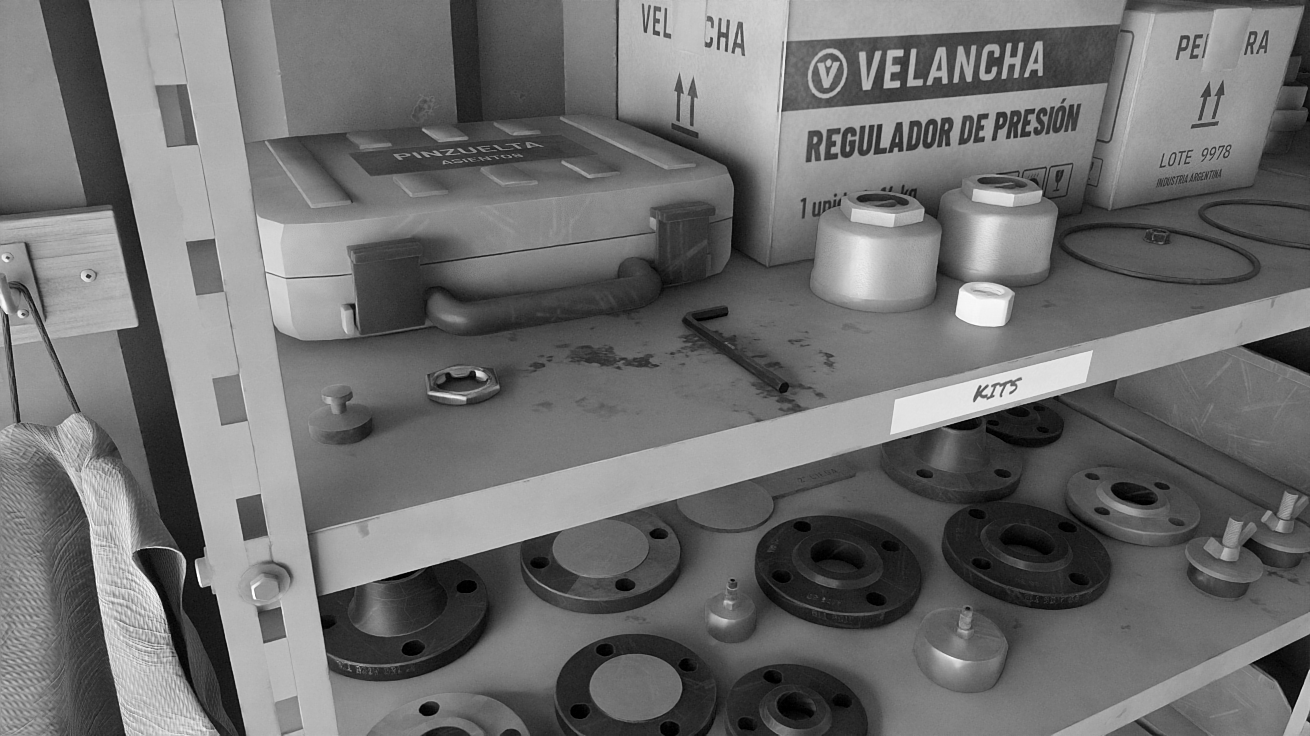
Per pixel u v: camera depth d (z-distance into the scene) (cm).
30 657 71.7
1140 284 66.2
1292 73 113.1
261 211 52.4
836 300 61.5
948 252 66.6
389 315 52.6
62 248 68.7
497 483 42.0
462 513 41.6
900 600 85.6
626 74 81.0
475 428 46.4
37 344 72.5
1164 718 124.5
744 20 64.8
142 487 80.3
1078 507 100.4
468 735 70.7
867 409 50.8
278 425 35.9
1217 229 78.3
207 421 34.7
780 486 104.9
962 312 59.7
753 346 55.7
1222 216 81.7
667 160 62.3
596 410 48.3
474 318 52.0
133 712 75.5
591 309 55.0
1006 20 69.4
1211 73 81.6
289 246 50.9
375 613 80.3
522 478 42.4
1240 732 117.9
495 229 55.1
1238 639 84.6
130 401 77.2
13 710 71.1
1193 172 85.8
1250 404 109.9
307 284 51.9
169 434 81.8
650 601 87.4
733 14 65.8
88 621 79.3
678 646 80.3
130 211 74.5
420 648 80.2
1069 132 76.9
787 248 68.1
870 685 78.8
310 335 53.5
